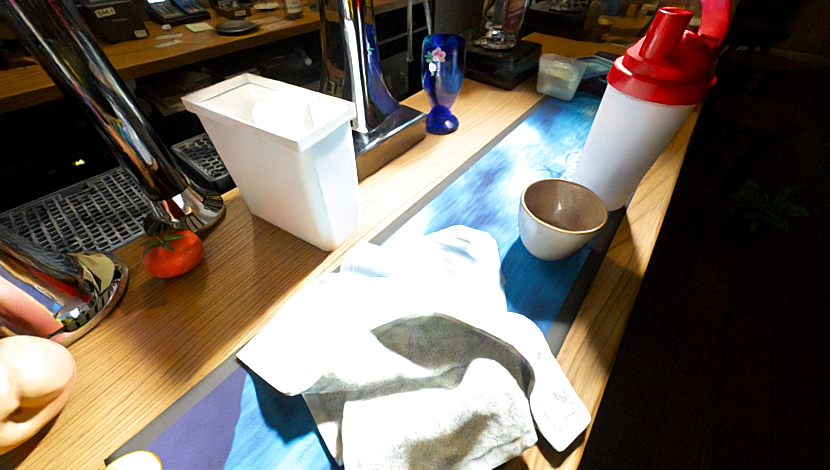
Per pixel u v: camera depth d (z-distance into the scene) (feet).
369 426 0.779
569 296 1.108
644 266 1.213
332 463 0.772
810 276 5.405
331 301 0.987
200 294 1.112
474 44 2.520
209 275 1.170
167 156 1.176
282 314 1.033
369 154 1.521
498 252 1.247
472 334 0.933
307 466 0.767
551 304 1.085
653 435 3.761
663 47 0.983
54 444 0.802
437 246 1.158
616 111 1.143
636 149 1.169
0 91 2.832
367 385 0.829
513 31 2.408
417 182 1.571
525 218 1.110
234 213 1.405
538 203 1.278
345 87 1.496
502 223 1.361
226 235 1.311
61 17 0.826
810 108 9.972
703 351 4.478
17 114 3.039
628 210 1.435
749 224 5.560
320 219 1.116
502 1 2.154
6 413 0.705
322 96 1.064
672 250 5.796
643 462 3.577
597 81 2.480
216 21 4.572
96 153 3.462
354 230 1.336
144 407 0.862
